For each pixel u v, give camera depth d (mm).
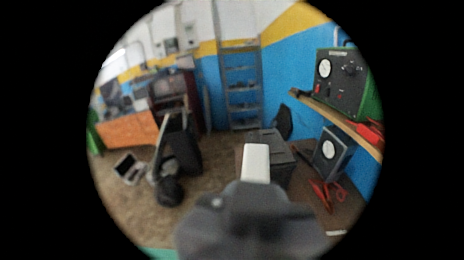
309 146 681
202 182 1510
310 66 661
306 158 578
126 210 1090
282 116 1246
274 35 1082
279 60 1133
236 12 1549
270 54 1353
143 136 2175
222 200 88
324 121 627
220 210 77
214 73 1994
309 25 520
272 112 1694
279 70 1192
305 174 516
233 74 2213
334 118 284
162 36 1671
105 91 2048
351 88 223
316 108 364
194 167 1491
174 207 1189
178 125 1632
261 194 62
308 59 660
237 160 660
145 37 1611
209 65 1909
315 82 375
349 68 200
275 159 389
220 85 2123
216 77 2036
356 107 219
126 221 957
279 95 1328
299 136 981
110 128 2002
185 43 1724
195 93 2165
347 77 227
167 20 1504
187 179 1569
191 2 1363
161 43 1669
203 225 57
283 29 854
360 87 193
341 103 271
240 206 51
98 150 2050
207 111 2297
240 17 1607
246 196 59
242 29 1739
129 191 1367
